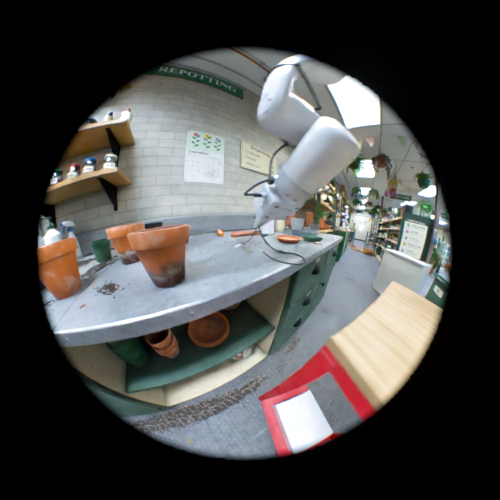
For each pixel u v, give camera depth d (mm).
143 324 94
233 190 871
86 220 282
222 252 351
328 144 71
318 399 267
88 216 287
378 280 1135
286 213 226
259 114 90
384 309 78
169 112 336
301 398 233
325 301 1196
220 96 435
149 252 124
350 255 2954
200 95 358
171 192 606
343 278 1669
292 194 154
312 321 942
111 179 270
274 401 278
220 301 160
